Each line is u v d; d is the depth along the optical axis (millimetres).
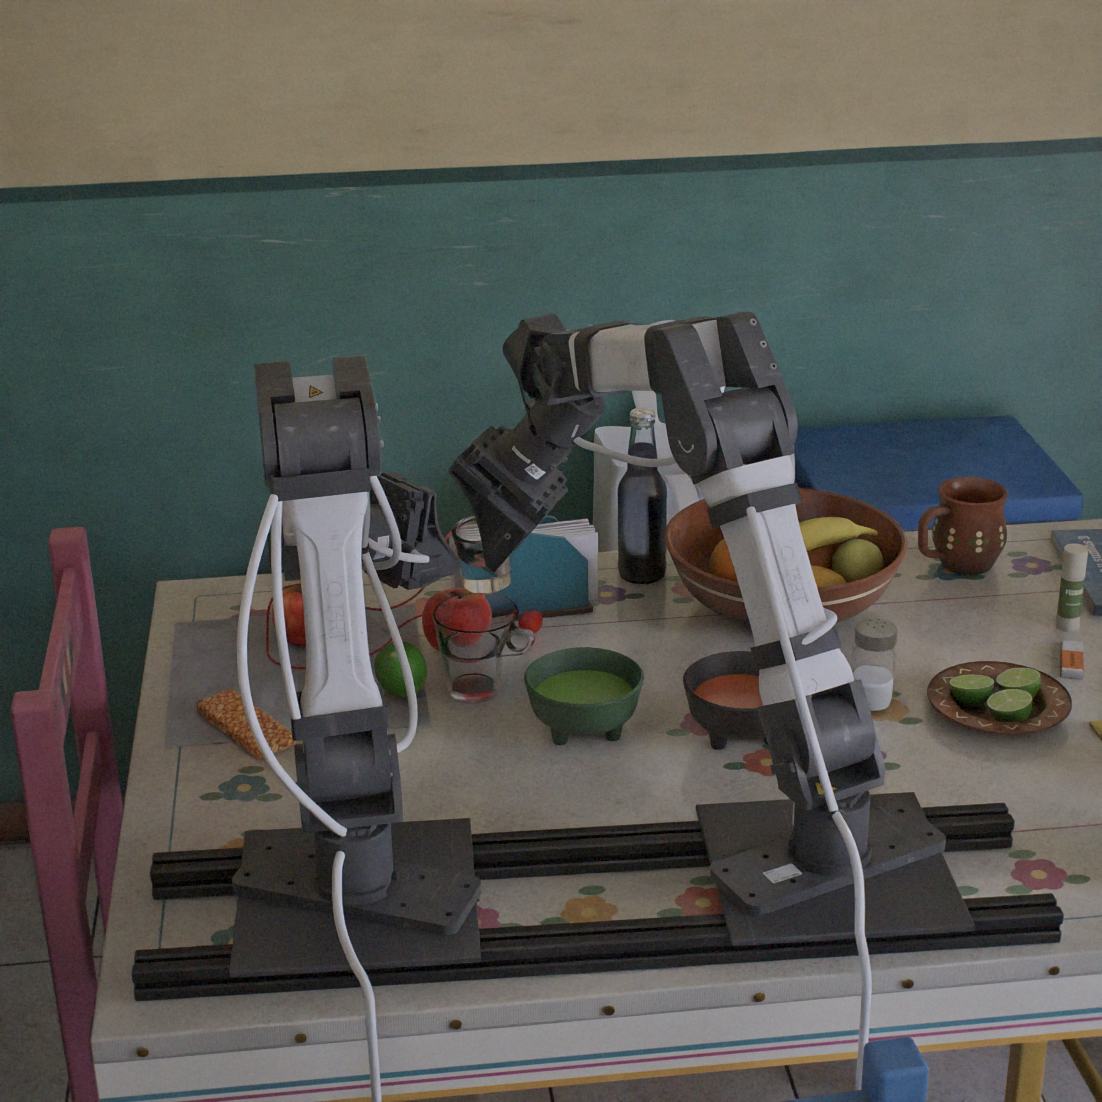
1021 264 2871
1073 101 2773
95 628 1966
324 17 2602
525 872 1677
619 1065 1570
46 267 2703
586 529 2109
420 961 1523
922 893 1591
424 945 1540
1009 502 2663
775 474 1594
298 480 1481
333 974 1547
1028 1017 1599
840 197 2794
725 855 1644
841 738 1572
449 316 2803
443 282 2780
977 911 1578
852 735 1576
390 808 1568
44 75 2592
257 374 1543
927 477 2734
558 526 2127
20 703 1628
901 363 2918
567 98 2687
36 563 2893
